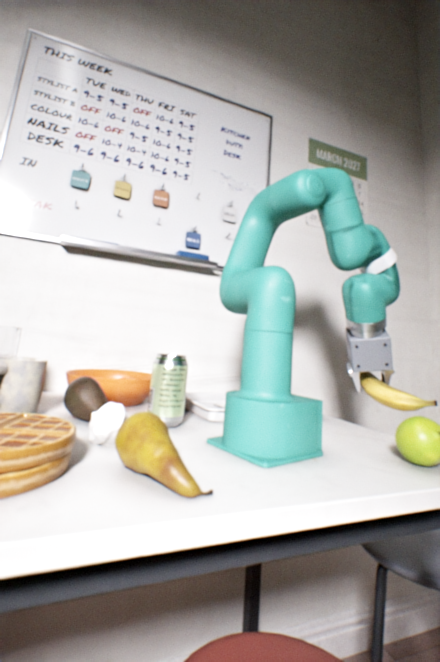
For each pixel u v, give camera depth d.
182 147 1.153
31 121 0.979
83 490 0.349
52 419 0.453
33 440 0.364
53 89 1.019
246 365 0.545
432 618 1.221
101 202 1.018
